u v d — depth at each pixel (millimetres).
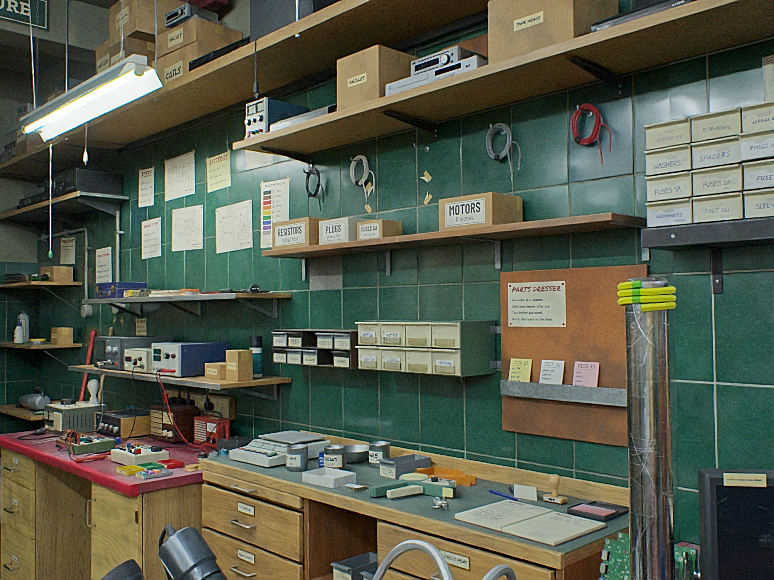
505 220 2162
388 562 683
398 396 2613
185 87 3104
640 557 574
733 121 1644
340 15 2310
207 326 3543
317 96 2967
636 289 575
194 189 3648
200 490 2743
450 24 2430
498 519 1825
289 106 2870
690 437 1864
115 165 4301
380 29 2484
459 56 2130
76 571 3440
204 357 3177
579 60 1866
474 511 1899
